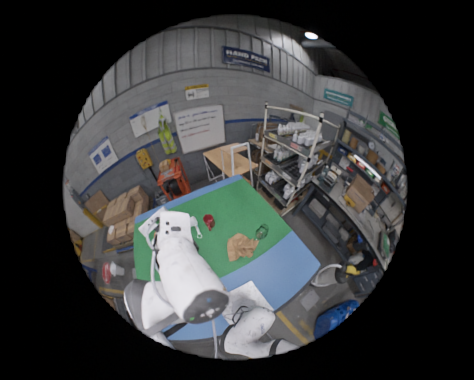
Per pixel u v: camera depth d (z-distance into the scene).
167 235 0.153
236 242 0.678
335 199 0.811
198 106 1.378
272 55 0.908
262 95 1.680
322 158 1.451
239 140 2.261
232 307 0.327
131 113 0.792
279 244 0.655
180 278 0.076
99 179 0.856
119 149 0.977
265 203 0.941
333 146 1.047
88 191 0.658
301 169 1.045
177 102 1.151
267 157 1.404
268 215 0.847
